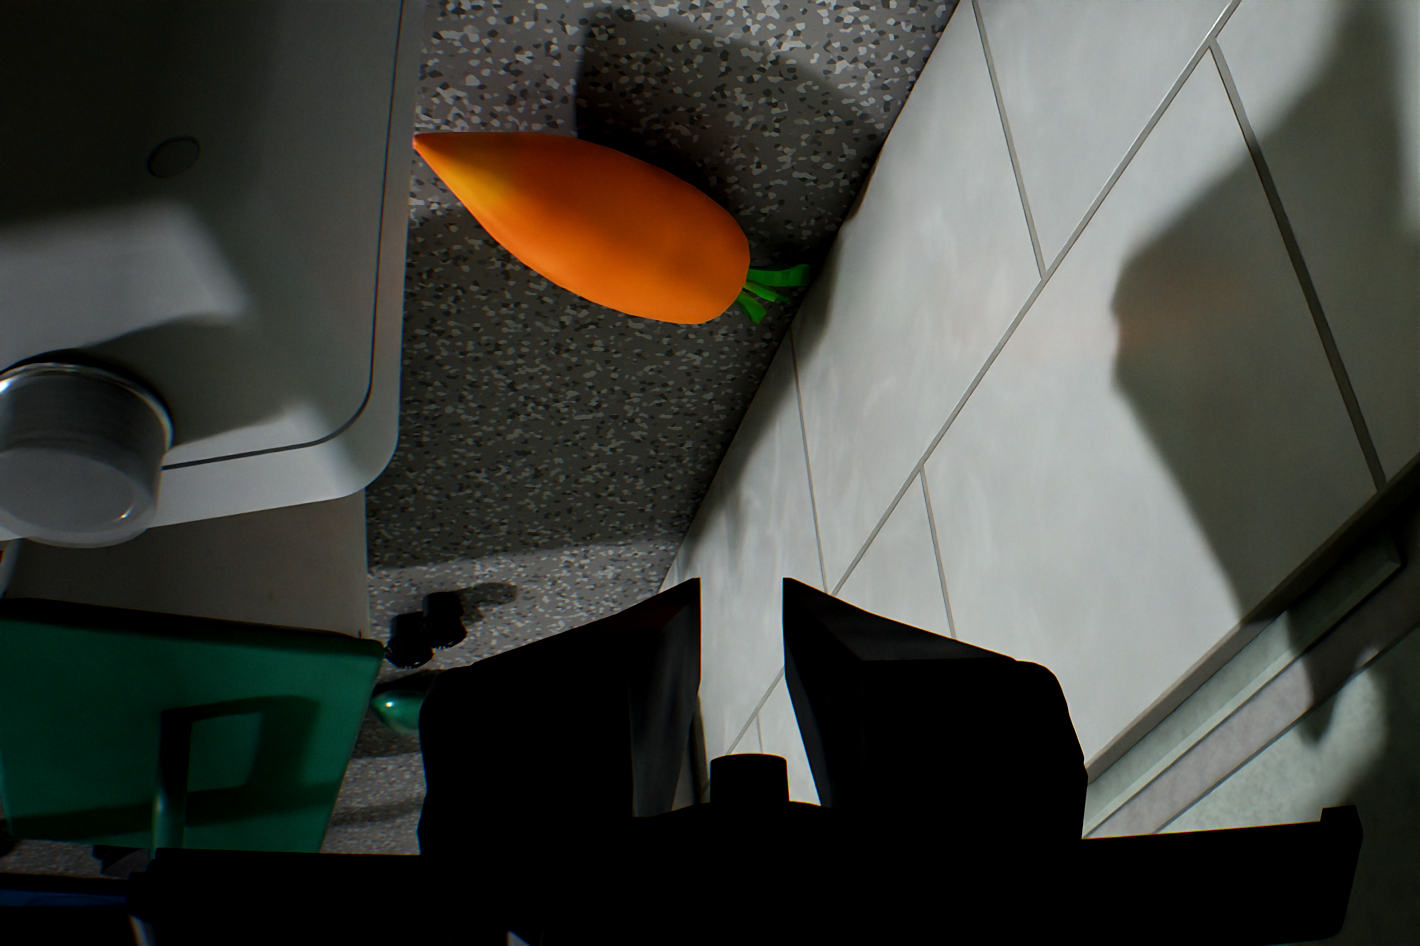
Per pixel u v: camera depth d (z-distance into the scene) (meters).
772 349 0.510
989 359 0.363
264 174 0.220
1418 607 0.241
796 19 0.399
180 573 0.377
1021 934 0.203
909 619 0.388
